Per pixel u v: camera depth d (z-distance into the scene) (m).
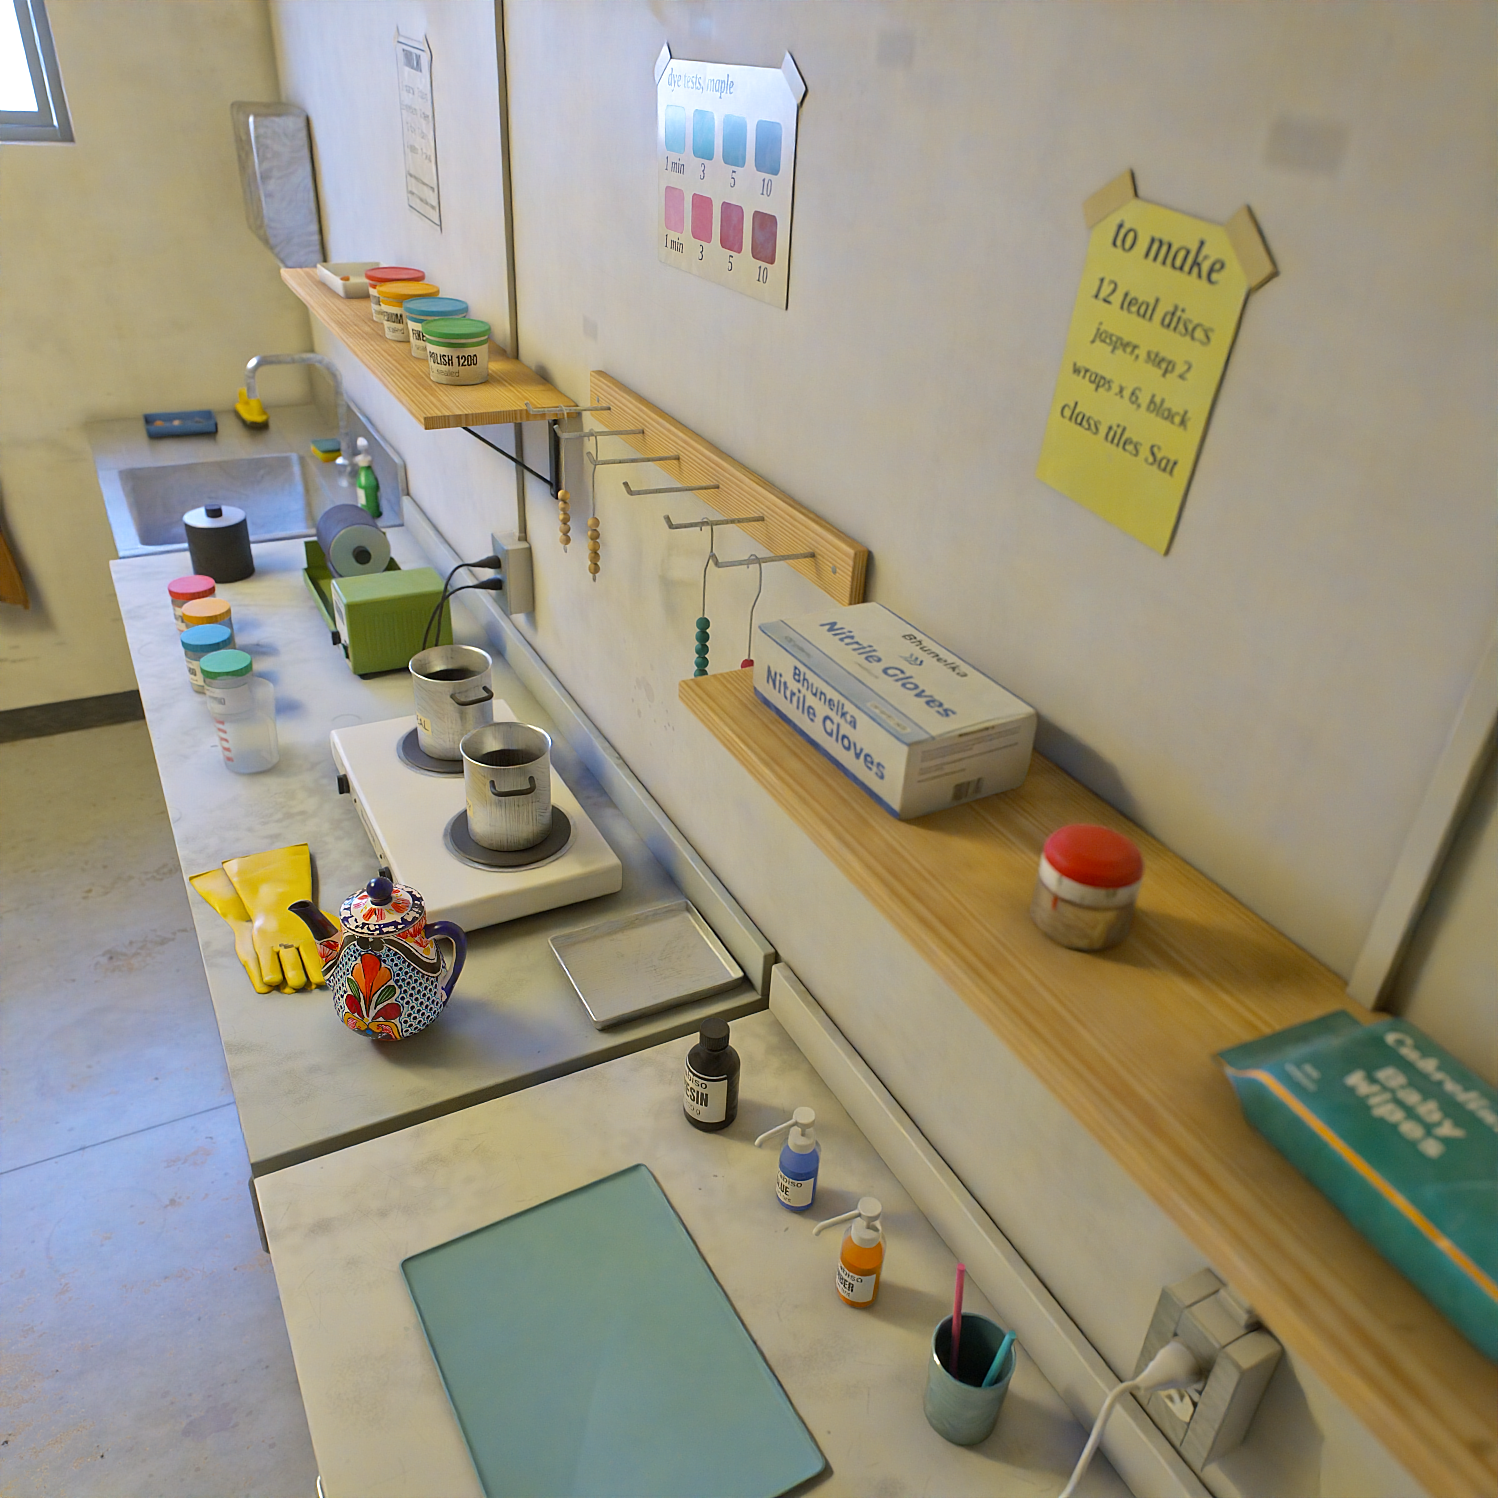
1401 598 0.693
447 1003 1.508
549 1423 1.073
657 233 1.423
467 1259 1.205
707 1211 1.272
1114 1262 1.048
